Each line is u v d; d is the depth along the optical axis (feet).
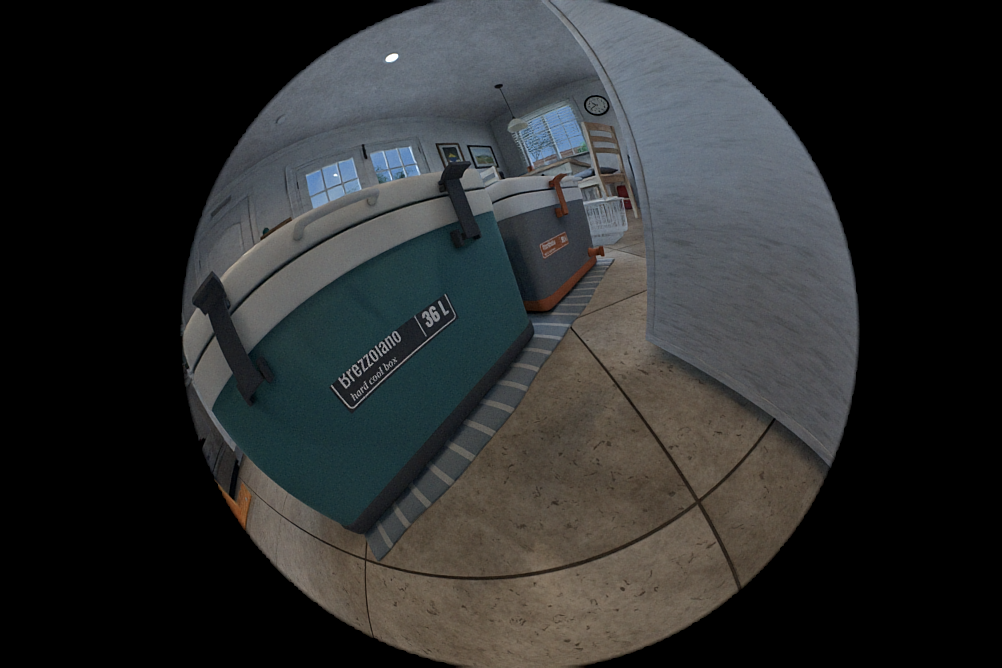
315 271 0.467
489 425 1.050
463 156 8.356
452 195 0.829
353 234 0.562
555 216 1.752
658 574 0.230
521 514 0.620
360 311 0.635
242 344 0.235
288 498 0.600
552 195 1.675
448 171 0.741
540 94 6.530
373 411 0.675
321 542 0.375
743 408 0.547
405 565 0.416
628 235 3.666
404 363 0.792
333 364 0.551
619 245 3.184
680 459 0.565
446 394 0.976
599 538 0.450
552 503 0.630
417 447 0.832
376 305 0.686
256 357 0.290
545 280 1.731
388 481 0.684
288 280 0.385
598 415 0.911
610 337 1.355
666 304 0.845
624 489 0.578
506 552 0.485
